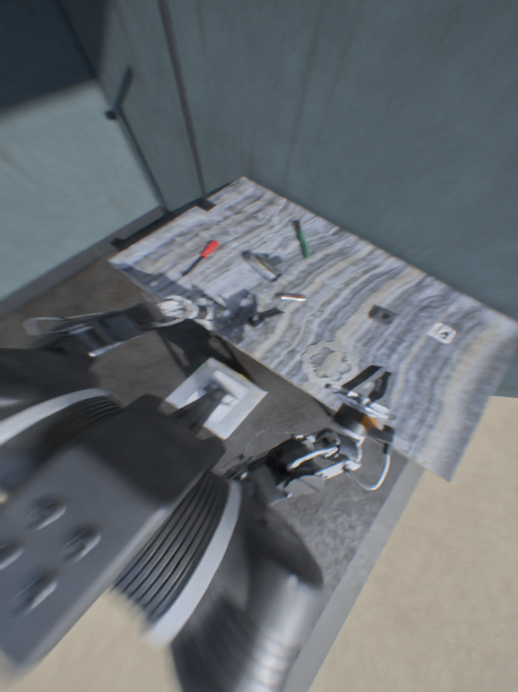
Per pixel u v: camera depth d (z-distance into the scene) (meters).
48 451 0.130
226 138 0.795
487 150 0.465
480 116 0.432
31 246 1.161
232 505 0.152
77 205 1.181
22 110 0.815
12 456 0.125
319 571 0.145
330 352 0.647
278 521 0.177
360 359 0.648
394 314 0.695
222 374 0.860
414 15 0.379
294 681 0.919
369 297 0.725
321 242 0.788
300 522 1.108
